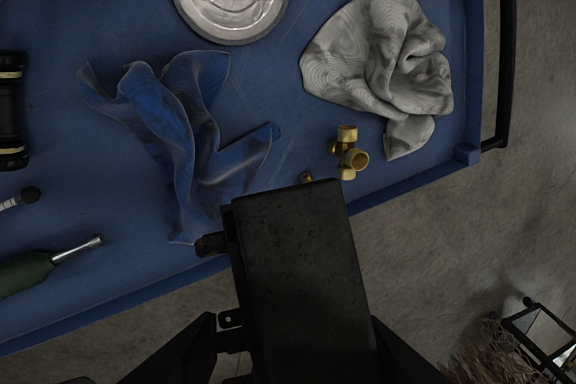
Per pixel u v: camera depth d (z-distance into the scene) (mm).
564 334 4245
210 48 322
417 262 1999
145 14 288
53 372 1501
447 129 474
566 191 2261
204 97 341
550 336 3944
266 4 311
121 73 306
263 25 319
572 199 2357
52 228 354
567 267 2979
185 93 301
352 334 82
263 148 377
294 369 80
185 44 313
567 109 1821
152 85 266
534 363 2801
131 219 382
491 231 2125
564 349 2228
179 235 407
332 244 83
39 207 338
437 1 372
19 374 1438
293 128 394
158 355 79
